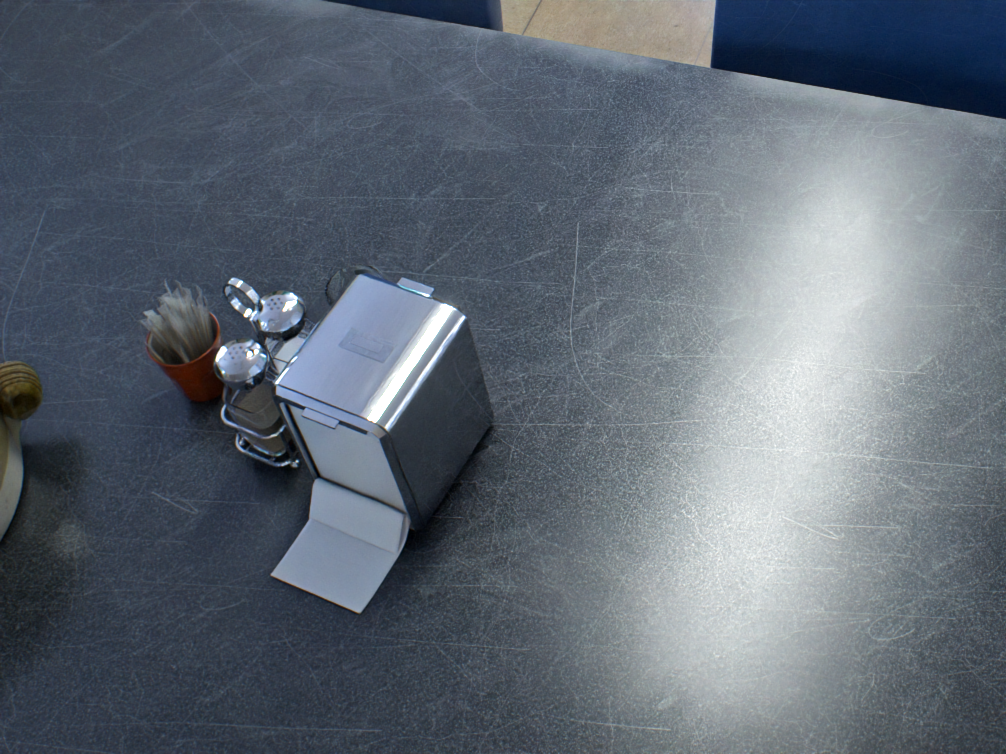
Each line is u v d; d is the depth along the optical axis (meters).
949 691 1.055
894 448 1.184
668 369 1.241
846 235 1.326
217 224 1.363
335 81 1.477
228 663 1.089
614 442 1.198
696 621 1.097
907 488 1.161
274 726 1.057
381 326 1.100
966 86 1.526
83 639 1.105
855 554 1.126
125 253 1.345
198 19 1.544
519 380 1.240
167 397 1.242
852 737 1.036
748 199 1.357
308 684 1.076
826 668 1.070
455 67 1.483
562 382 1.237
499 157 1.403
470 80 1.470
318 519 1.158
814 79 1.558
